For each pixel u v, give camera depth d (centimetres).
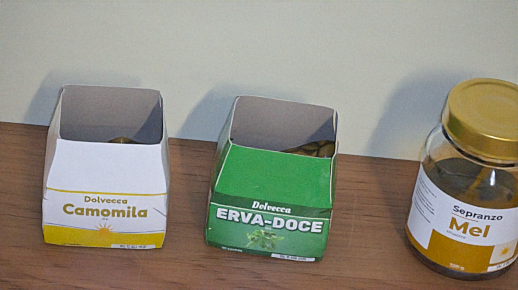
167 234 73.3
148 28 75.7
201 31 75.9
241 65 77.4
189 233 73.6
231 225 71.5
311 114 73.3
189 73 77.7
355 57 77.1
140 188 69.3
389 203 77.9
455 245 71.2
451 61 77.2
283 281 71.4
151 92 72.2
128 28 75.7
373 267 73.2
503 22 75.5
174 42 76.3
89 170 68.4
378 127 80.3
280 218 70.9
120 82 78.1
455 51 76.8
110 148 67.9
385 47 76.6
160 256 71.8
